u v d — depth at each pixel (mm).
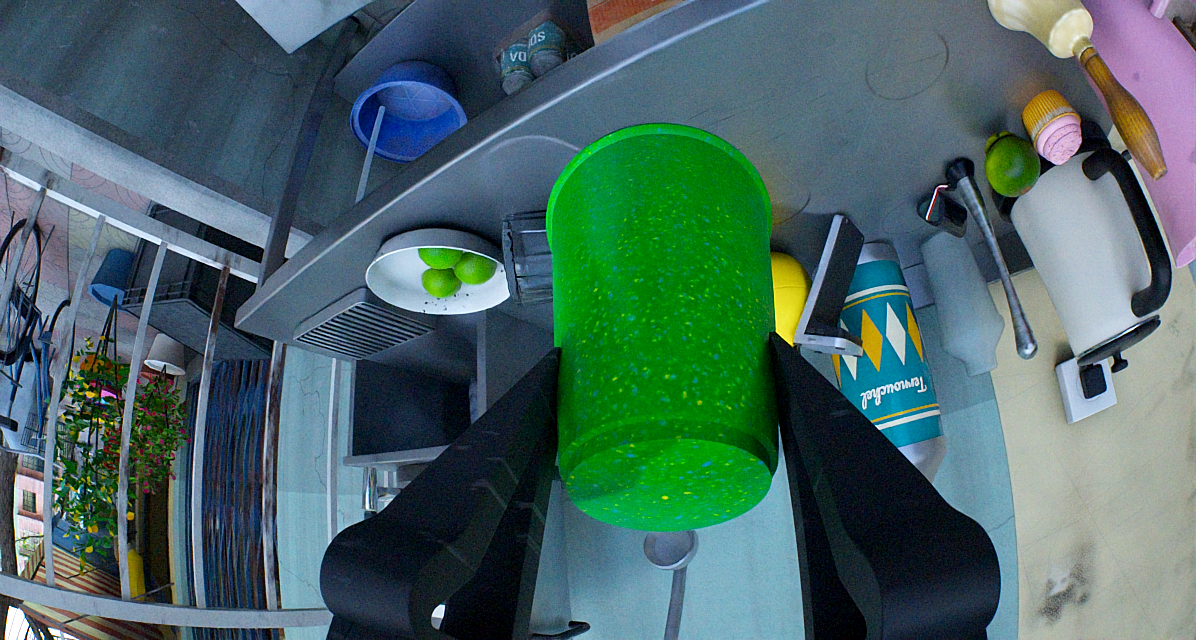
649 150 147
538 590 561
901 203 441
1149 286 213
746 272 120
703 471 95
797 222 470
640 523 114
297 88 869
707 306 107
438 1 705
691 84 299
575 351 113
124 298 1149
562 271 139
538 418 108
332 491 775
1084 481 375
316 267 472
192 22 638
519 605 94
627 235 125
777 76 292
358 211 424
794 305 468
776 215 456
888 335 474
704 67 286
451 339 699
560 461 105
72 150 458
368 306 520
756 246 133
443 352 750
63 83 394
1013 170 297
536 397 107
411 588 60
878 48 261
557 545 623
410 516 80
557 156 360
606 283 118
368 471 542
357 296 515
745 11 244
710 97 311
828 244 454
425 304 528
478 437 97
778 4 237
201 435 593
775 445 97
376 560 65
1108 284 266
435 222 424
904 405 442
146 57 548
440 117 955
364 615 61
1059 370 435
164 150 585
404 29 747
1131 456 331
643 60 279
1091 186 281
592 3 688
